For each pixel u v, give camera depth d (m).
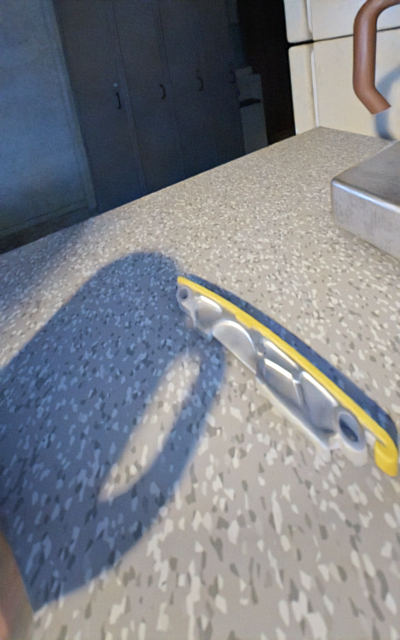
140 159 1.425
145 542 0.075
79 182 1.751
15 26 1.522
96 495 0.084
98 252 0.201
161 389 0.109
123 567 0.071
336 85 0.427
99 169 1.319
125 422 0.101
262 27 2.490
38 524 0.081
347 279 0.146
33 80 1.583
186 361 0.118
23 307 0.161
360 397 0.097
